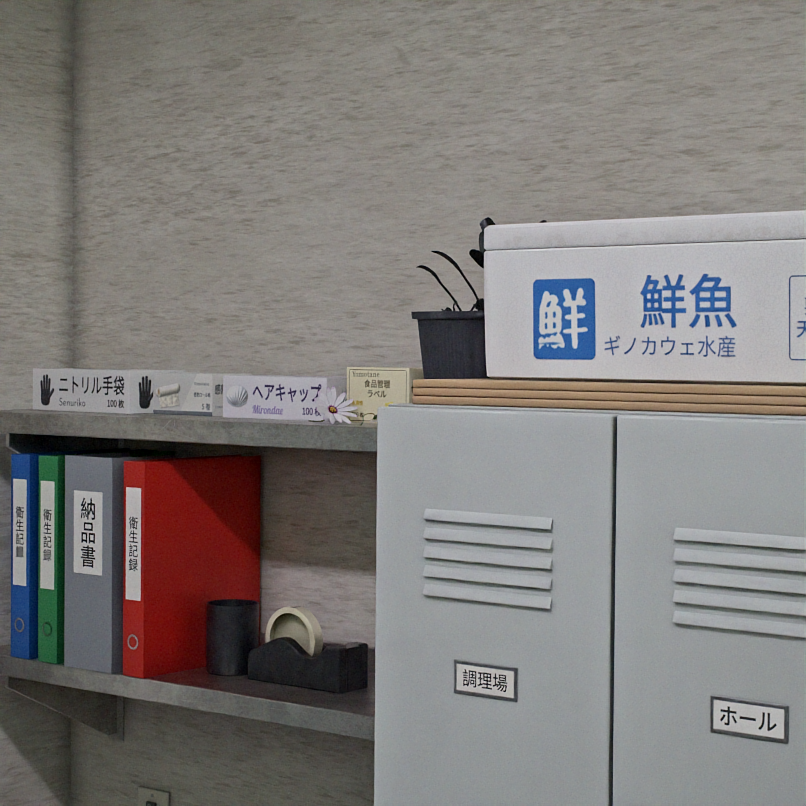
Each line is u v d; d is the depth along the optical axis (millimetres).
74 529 2641
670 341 1842
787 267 1755
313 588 2698
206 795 2841
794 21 2209
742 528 1689
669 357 1845
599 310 1896
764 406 1721
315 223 2684
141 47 2901
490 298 1987
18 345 2922
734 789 1699
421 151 2561
